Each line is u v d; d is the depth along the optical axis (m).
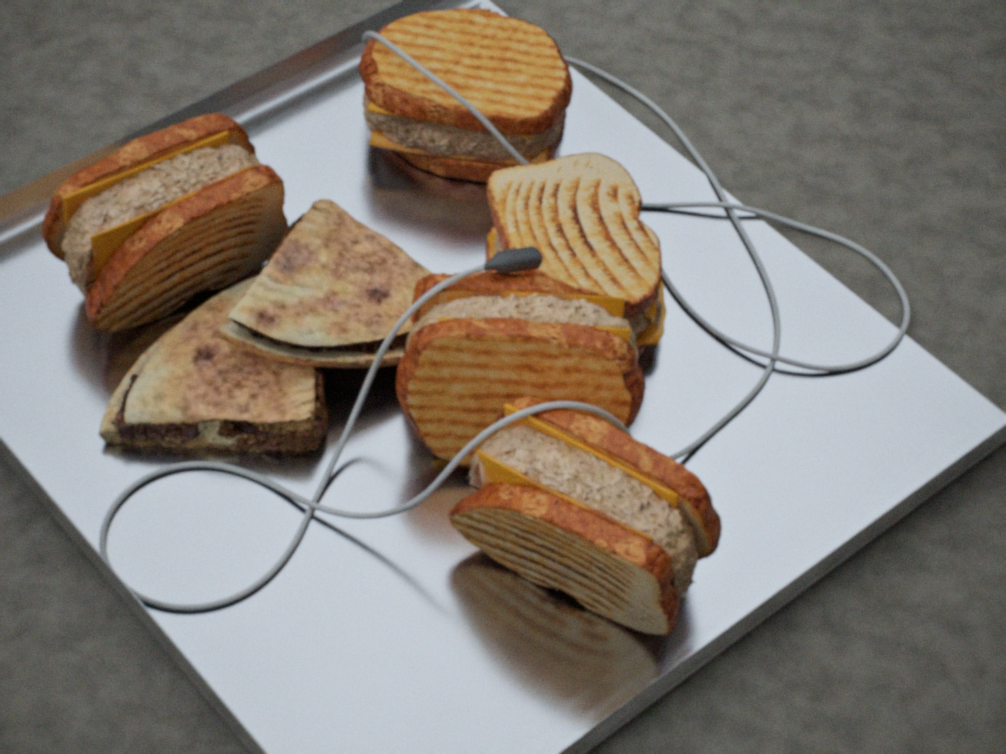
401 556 0.963
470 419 0.970
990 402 1.049
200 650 0.924
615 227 1.036
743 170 1.158
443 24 1.136
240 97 1.156
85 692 0.913
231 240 1.037
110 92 1.180
